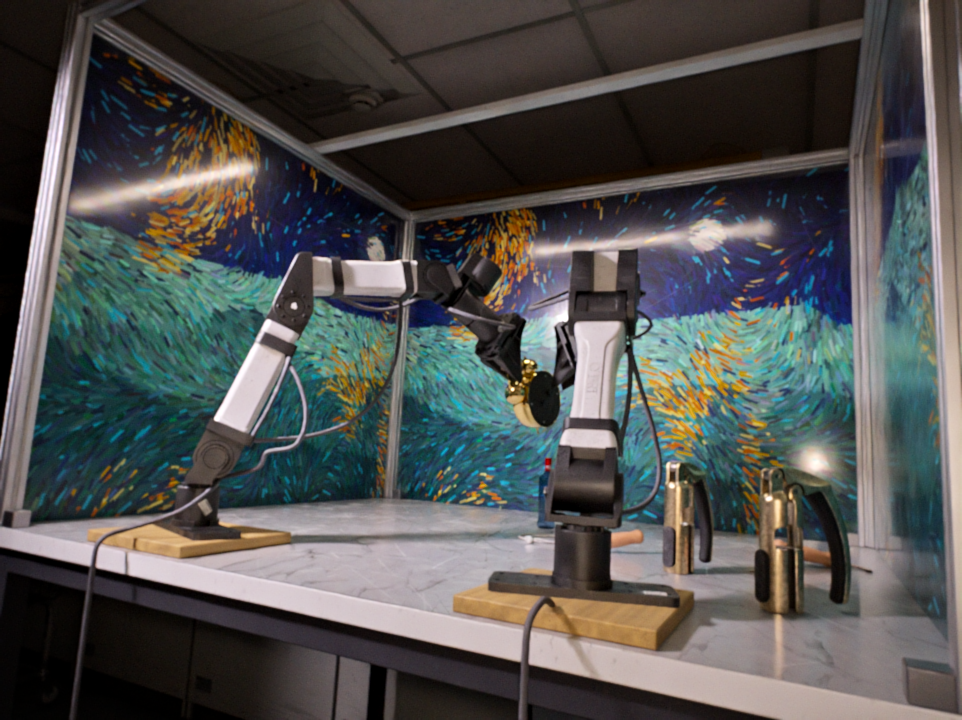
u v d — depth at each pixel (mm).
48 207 1099
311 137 2693
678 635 610
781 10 1792
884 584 948
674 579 895
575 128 2495
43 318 1090
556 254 1871
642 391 880
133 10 1941
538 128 2511
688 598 702
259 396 1014
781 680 498
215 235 1443
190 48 2117
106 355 1215
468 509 1758
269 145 1591
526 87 2234
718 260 1655
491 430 1885
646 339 1712
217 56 2143
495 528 1365
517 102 1415
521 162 2817
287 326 1031
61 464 1140
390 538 1136
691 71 1265
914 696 460
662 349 1688
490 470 1868
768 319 1578
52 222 1104
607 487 693
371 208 1960
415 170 2956
